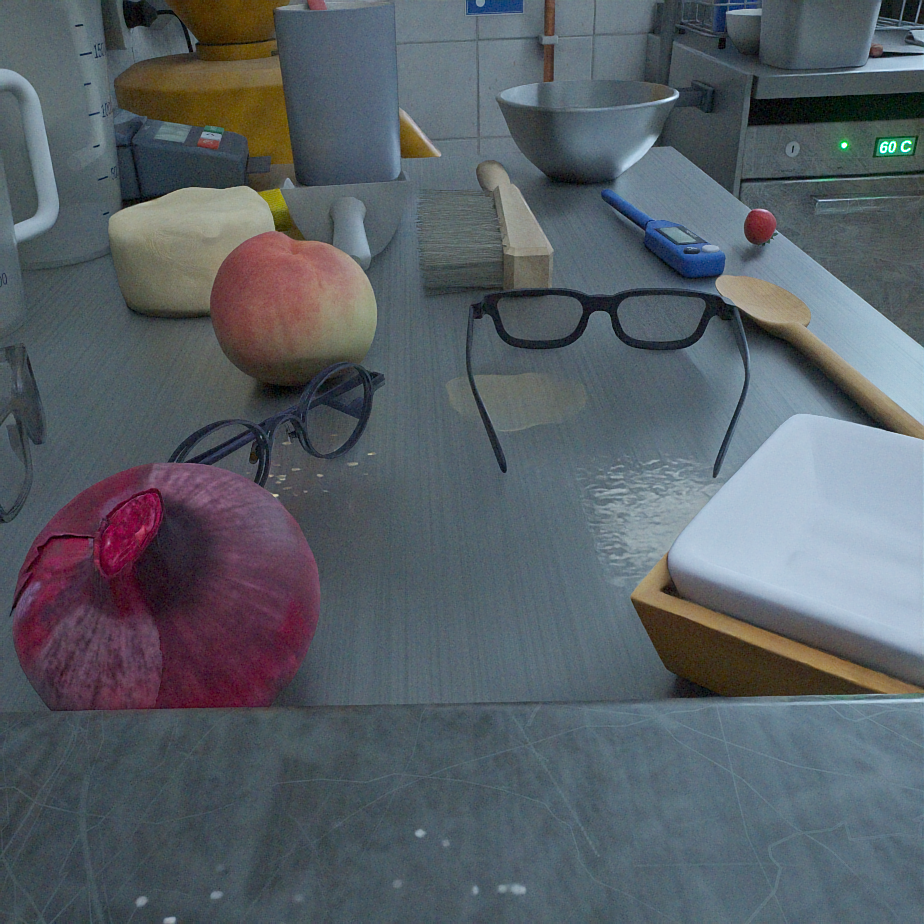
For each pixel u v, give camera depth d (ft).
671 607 0.867
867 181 4.987
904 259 5.218
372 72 2.699
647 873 0.429
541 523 1.213
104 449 1.432
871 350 1.655
